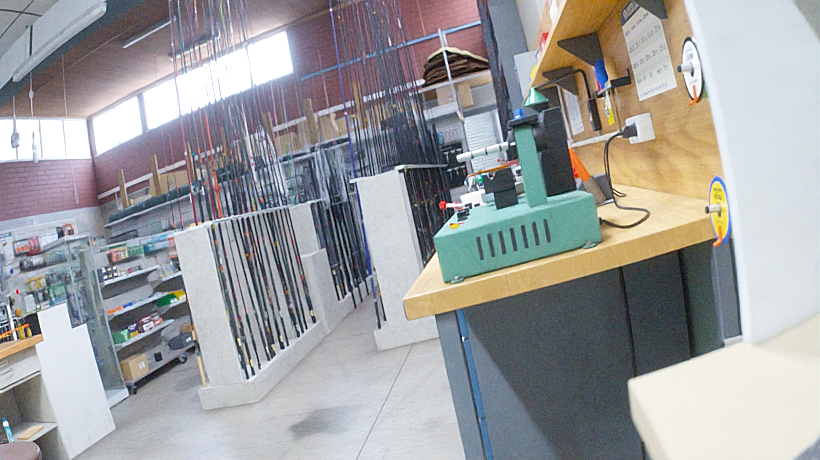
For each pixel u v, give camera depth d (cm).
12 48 374.3
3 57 377.4
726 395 33.6
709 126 102.2
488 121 1509.4
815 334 34.5
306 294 551.4
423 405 314.1
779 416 27.4
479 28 1110.6
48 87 936.8
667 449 30.6
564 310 149.5
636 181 179.0
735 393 33.2
